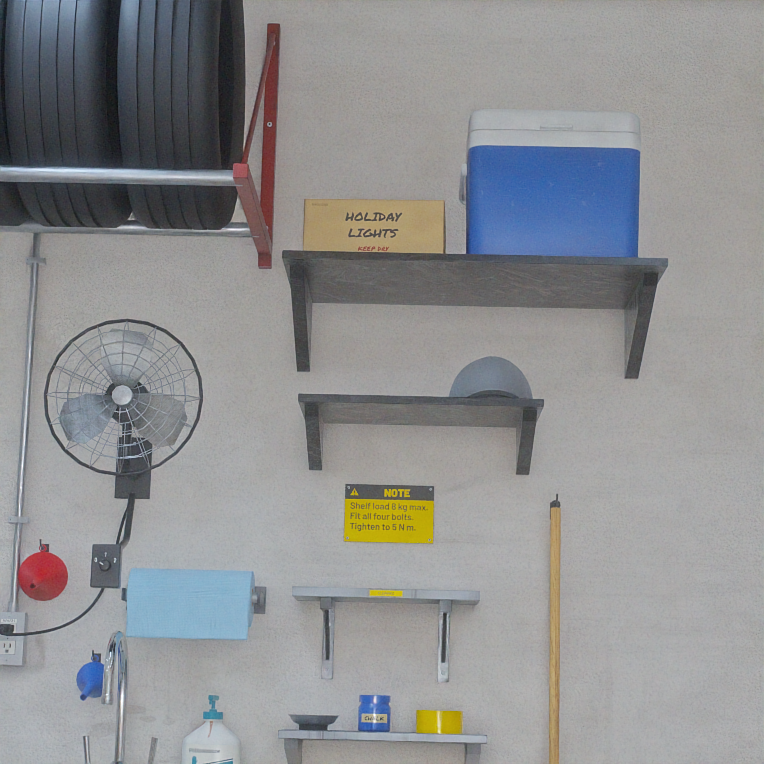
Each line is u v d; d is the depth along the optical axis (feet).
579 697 12.537
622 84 13.392
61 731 12.542
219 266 13.167
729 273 13.103
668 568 12.700
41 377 13.027
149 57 11.102
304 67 13.452
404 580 12.710
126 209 12.218
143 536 12.795
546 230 12.020
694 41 13.448
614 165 12.090
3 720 12.562
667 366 12.978
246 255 13.180
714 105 13.350
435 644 12.621
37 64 11.119
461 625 12.644
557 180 12.078
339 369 13.007
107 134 11.396
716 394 12.933
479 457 12.870
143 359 12.284
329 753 12.488
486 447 12.883
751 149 13.281
